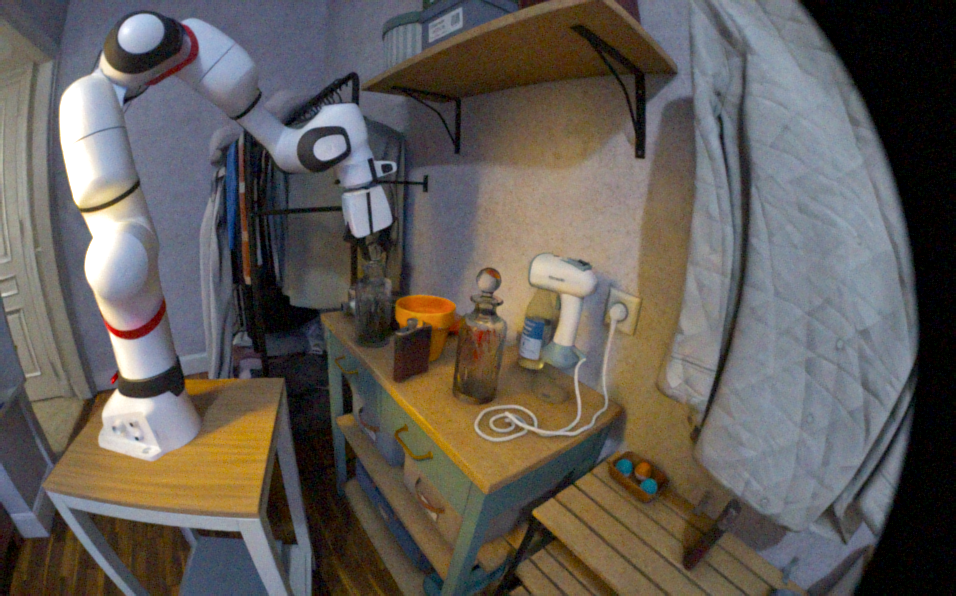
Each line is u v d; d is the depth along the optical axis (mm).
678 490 544
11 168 1222
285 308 1894
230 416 654
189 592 729
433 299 895
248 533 468
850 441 132
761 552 329
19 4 462
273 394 734
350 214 746
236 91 474
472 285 1110
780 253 218
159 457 525
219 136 1466
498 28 436
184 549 1089
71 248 1649
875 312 105
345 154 639
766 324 249
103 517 1125
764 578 270
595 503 555
